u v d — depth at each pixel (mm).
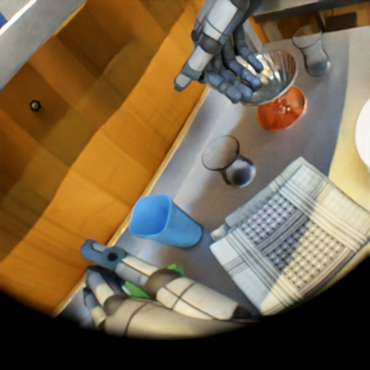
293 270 185
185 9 537
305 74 449
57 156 328
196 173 436
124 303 79
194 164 456
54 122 335
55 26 128
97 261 117
